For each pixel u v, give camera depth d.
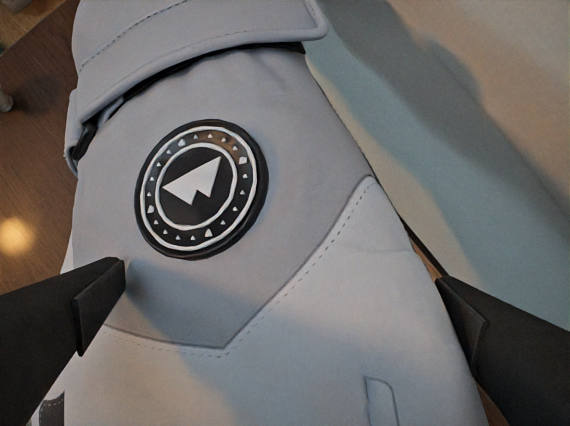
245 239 0.092
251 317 0.088
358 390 0.079
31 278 0.582
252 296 0.088
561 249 0.200
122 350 0.097
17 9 0.800
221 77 0.113
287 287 0.087
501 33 0.140
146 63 0.119
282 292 0.087
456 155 0.229
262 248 0.091
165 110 0.114
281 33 0.117
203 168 0.099
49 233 0.588
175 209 0.099
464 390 0.072
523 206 0.206
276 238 0.091
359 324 0.080
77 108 0.130
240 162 0.097
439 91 0.200
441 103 0.206
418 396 0.072
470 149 0.213
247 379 0.083
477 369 0.077
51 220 0.589
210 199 0.096
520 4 0.124
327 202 0.094
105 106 0.128
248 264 0.090
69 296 0.075
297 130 0.101
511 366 0.065
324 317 0.082
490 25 0.142
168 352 0.092
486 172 0.215
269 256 0.090
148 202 0.102
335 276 0.085
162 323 0.094
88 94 0.128
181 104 0.113
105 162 0.118
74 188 0.594
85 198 0.119
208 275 0.093
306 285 0.086
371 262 0.086
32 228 0.587
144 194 0.104
